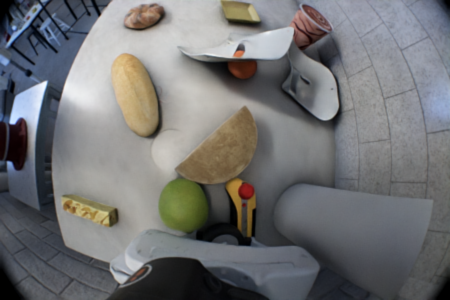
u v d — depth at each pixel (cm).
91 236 15.6
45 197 21.2
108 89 19.2
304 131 26.9
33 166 17.9
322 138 28.0
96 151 18.0
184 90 22.4
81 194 16.3
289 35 17.9
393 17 7.6
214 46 24.4
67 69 83.1
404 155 12.3
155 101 19.0
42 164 22.2
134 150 19.7
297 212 18.3
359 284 5.8
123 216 18.0
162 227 19.4
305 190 20.9
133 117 16.9
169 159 20.9
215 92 23.5
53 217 23.9
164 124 21.2
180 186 16.1
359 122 22.3
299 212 17.9
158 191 20.0
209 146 19.6
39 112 20.0
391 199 8.1
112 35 19.6
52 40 69.5
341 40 22.8
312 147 27.0
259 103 25.1
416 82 8.5
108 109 19.1
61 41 76.6
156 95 20.0
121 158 19.1
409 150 11.4
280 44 19.1
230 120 20.5
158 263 5.4
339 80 26.4
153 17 20.1
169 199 14.9
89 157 17.5
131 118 16.9
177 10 23.5
